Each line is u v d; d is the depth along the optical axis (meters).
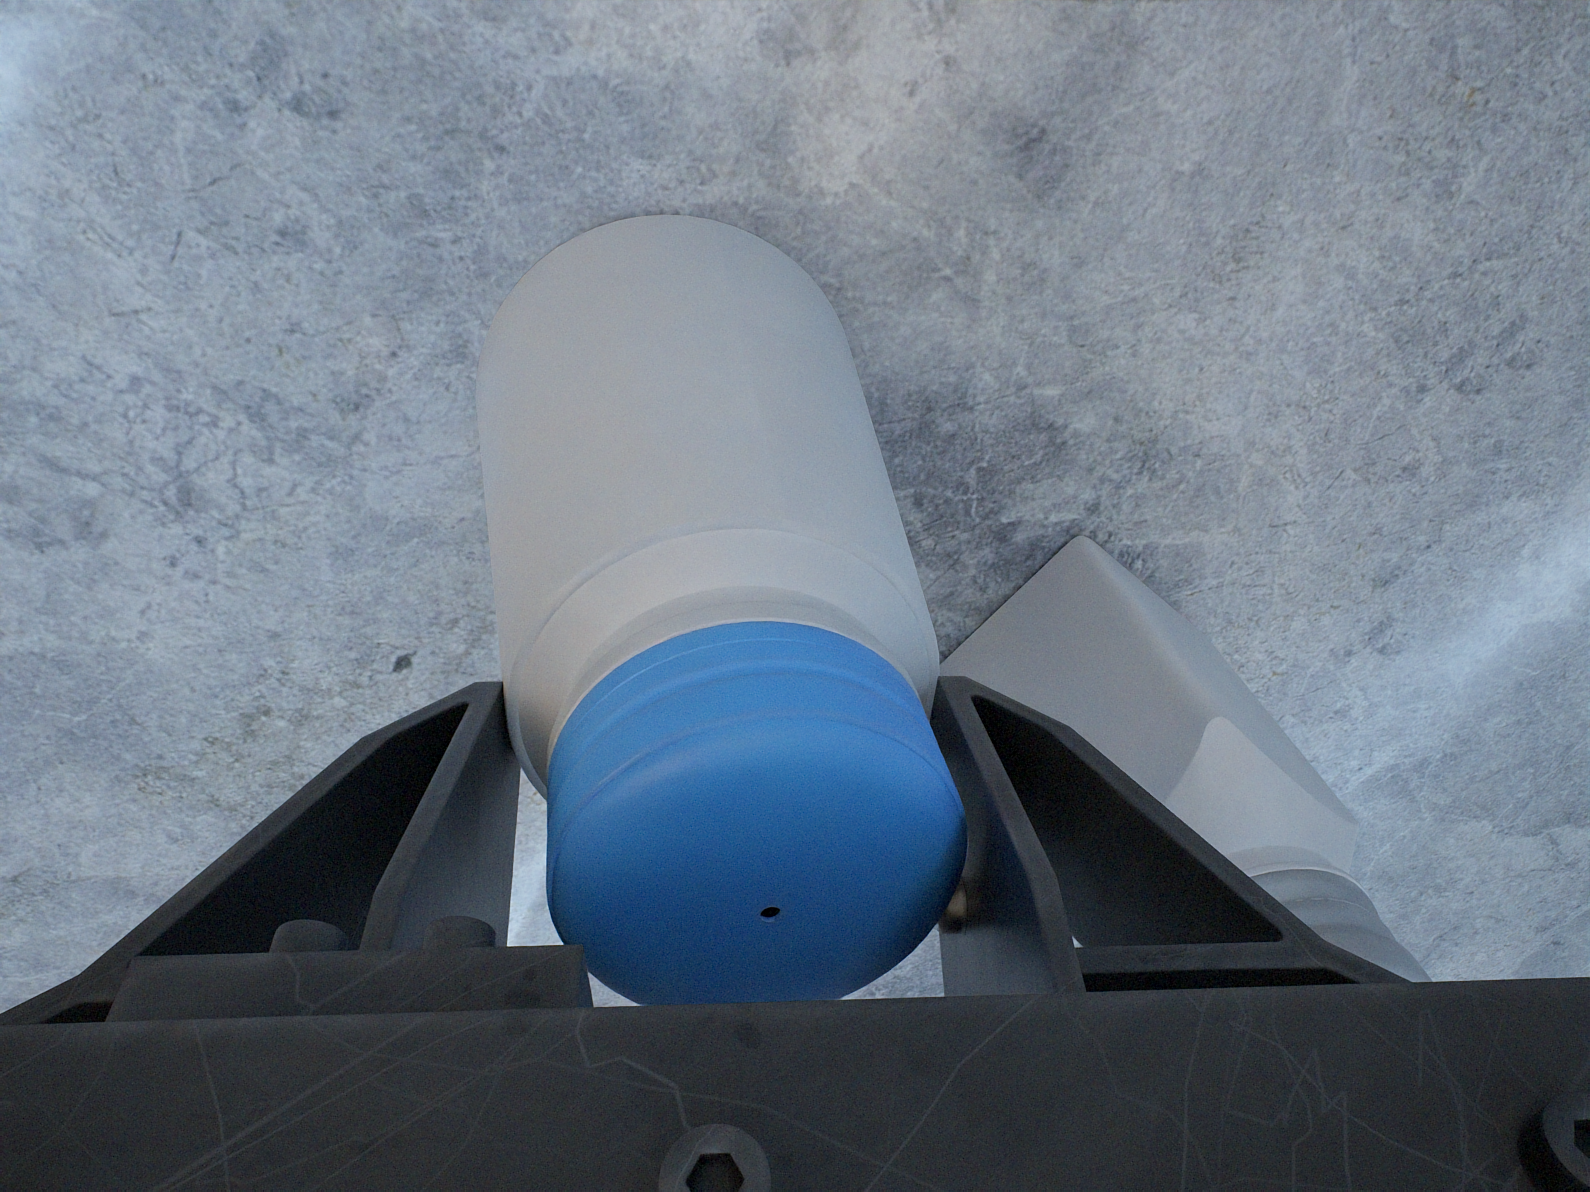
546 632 0.112
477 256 0.170
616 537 0.110
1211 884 0.100
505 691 0.116
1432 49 0.178
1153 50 0.171
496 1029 0.053
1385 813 0.283
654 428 0.122
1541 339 0.212
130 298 0.164
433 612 0.202
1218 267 0.192
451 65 0.155
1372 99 0.181
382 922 0.081
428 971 0.058
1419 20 0.175
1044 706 0.199
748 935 0.100
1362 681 0.255
